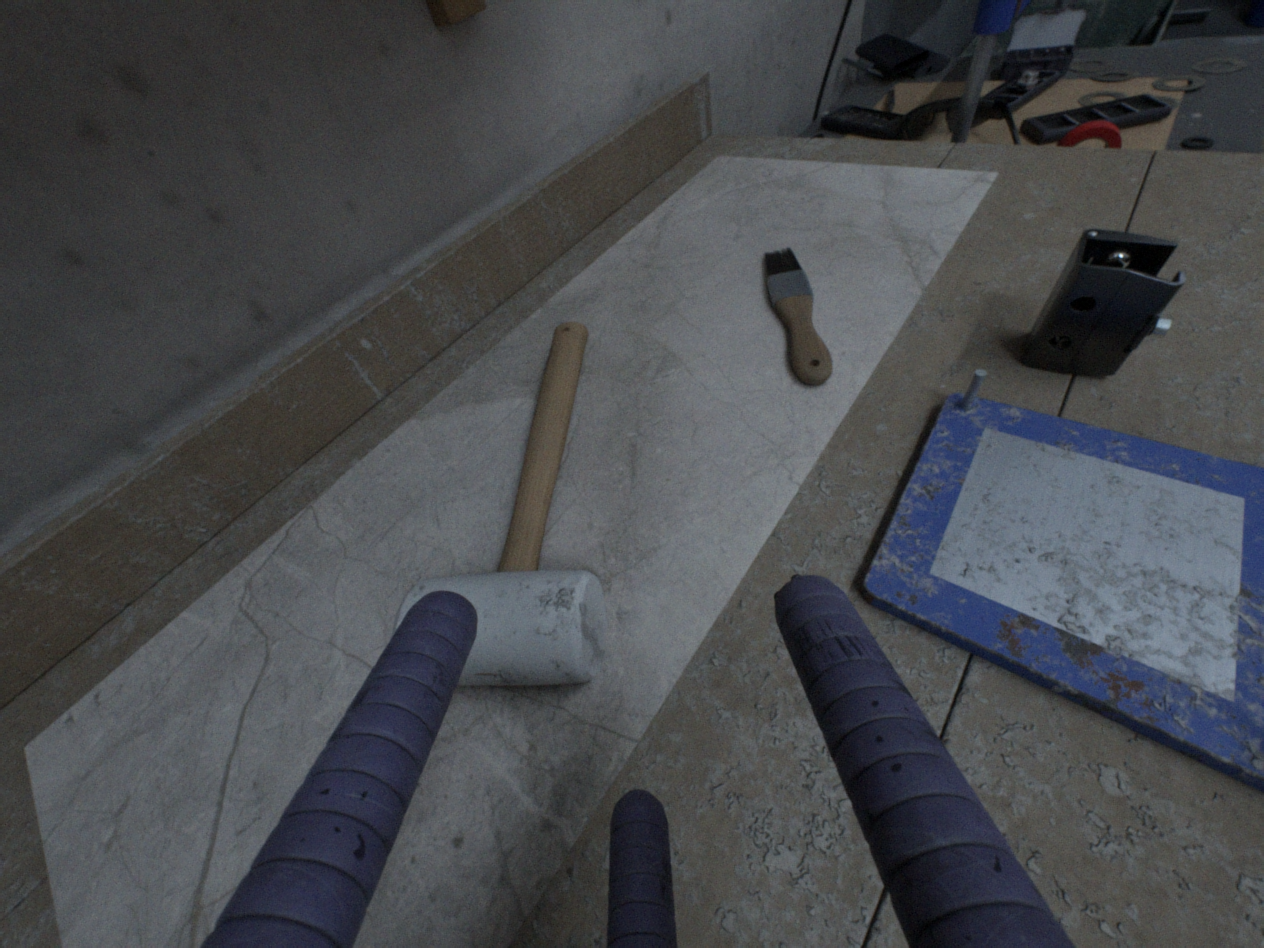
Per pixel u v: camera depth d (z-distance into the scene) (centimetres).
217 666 33.2
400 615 25.8
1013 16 52.5
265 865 6.3
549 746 25.7
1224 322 33.5
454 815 24.7
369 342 45.6
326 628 33.2
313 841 6.5
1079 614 23.5
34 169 29.7
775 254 48.9
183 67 32.8
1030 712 22.5
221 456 39.7
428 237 50.2
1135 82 76.0
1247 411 29.2
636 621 28.9
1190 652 21.6
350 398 46.2
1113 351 31.0
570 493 36.1
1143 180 46.0
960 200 48.9
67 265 32.1
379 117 42.8
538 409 38.0
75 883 26.4
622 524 33.4
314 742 28.5
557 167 59.2
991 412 31.6
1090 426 29.5
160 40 31.6
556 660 23.7
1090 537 25.6
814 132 90.2
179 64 32.6
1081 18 81.7
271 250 40.4
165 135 33.4
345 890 6.3
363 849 6.7
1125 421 30.5
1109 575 24.2
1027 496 27.6
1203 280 36.2
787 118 97.2
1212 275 36.3
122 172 32.5
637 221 61.3
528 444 35.8
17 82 28.1
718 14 70.9
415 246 49.5
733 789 23.1
